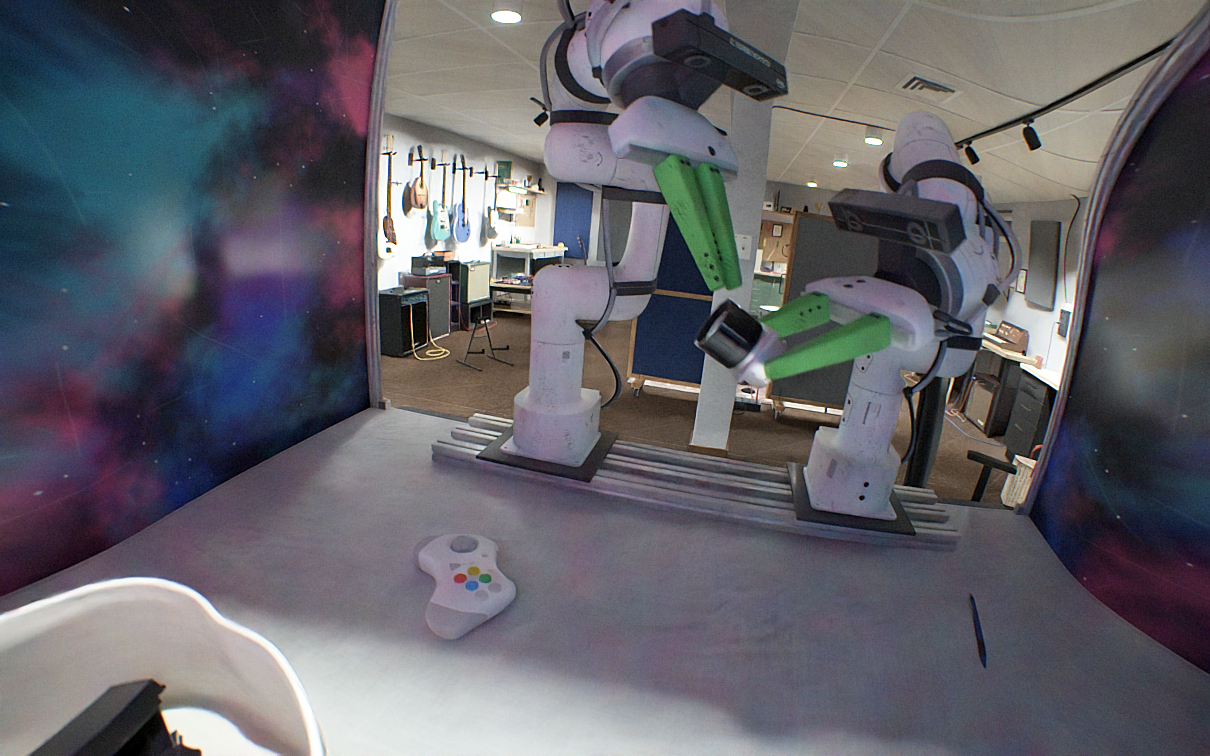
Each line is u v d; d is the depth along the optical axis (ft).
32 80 1.001
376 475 2.292
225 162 1.684
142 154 1.250
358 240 2.725
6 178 0.980
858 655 1.383
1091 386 1.692
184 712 0.825
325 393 2.671
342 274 2.651
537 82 10.105
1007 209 12.579
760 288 22.238
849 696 1.213
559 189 24.876
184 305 1.656
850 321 1.169
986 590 1.615
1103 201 1.609
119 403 1.358
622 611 1.596
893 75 6.254
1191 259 1.301
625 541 1.993
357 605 1.459
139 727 0.708
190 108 1.387
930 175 1.300
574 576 1.755
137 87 1.174
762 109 6.613
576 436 2.386
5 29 0.976
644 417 11.123
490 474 2.432
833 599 1.675
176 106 1.321
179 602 0.815
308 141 2.152
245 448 2.120
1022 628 1.314
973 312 1.196
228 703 0.888
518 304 21.948
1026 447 8.884
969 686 1.117
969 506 2.371
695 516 2.210
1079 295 1.781
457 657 1.326
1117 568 1.358
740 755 1.045
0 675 0.666
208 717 0.832
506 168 20.311
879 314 1.050
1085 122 4.942
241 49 1.512
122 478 1.378
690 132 1.120
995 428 11.637
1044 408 8.337
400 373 12.634
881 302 1.081
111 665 0.765
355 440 2.622
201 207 1.628
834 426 11.504
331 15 1.946
